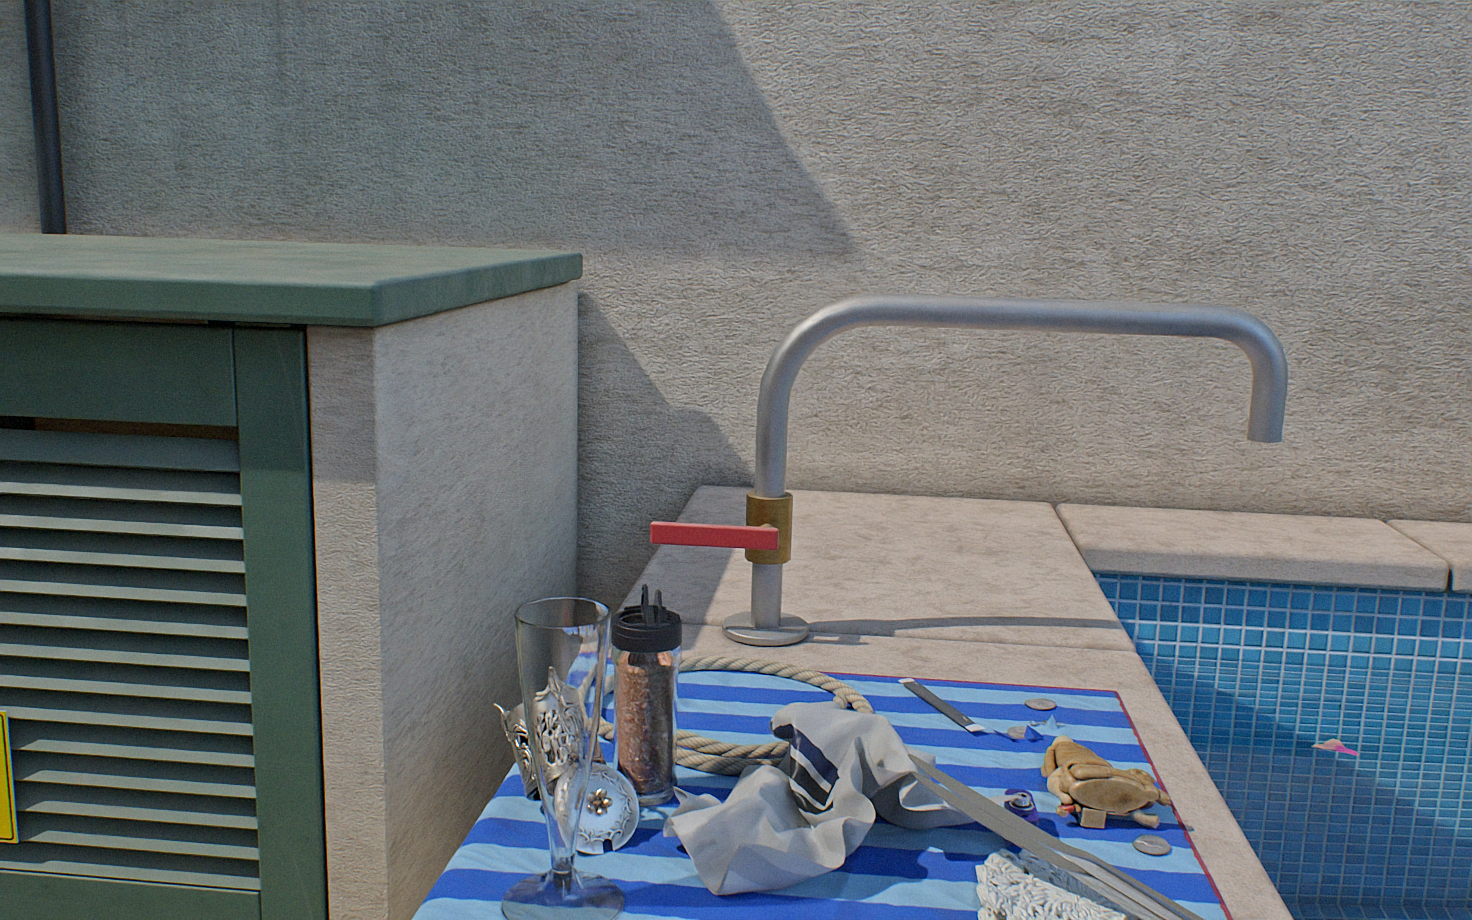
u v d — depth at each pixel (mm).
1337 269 1629
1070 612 1240
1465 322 1624
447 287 1143
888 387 1720
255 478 1067
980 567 1389
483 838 770
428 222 1746
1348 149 1601
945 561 1409
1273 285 1641
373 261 1266
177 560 1095
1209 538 1543
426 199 1740
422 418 1152
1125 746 930
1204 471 1695
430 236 1749
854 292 1701
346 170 1745
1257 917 708
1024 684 1050
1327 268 1630
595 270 1733
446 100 1712
